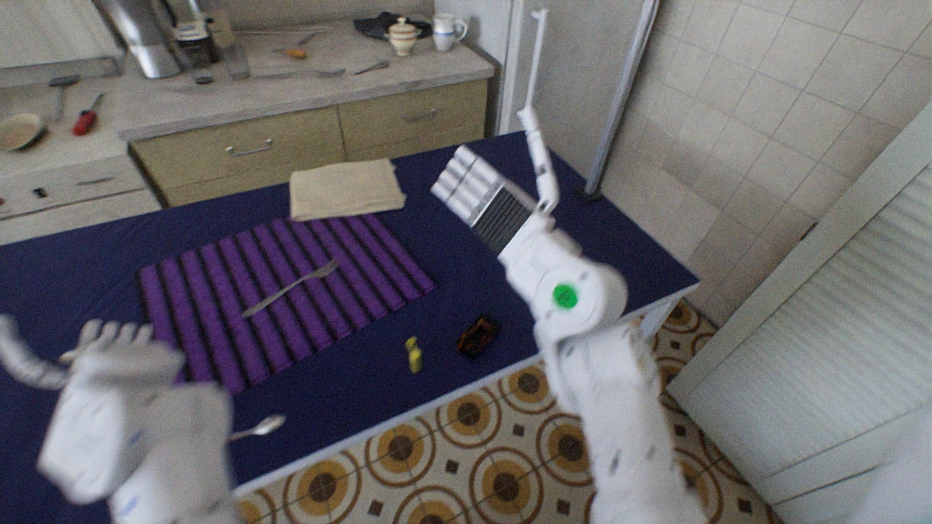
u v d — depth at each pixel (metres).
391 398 0.637
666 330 1.617
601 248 0.896
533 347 0.712
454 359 0.689
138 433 0.312
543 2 1.114
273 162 1.105
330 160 1.181
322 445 0.584
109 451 0.301
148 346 0.441
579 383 0.404
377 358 0.685
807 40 1.080
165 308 0.735
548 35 1.192
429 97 1.194
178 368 0.415
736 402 1.126
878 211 0.713
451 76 1.167
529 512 1.155
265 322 0.722
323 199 0.959
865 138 1.037
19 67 1.172
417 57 1.242
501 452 1.267
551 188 0.470
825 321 0.853
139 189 1.012
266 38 1.308
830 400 0.894
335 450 0.600
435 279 0.814
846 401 0.866
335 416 0.614
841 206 0.759
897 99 0.962
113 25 1.205
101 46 1.185
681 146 1.517
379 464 1.230
